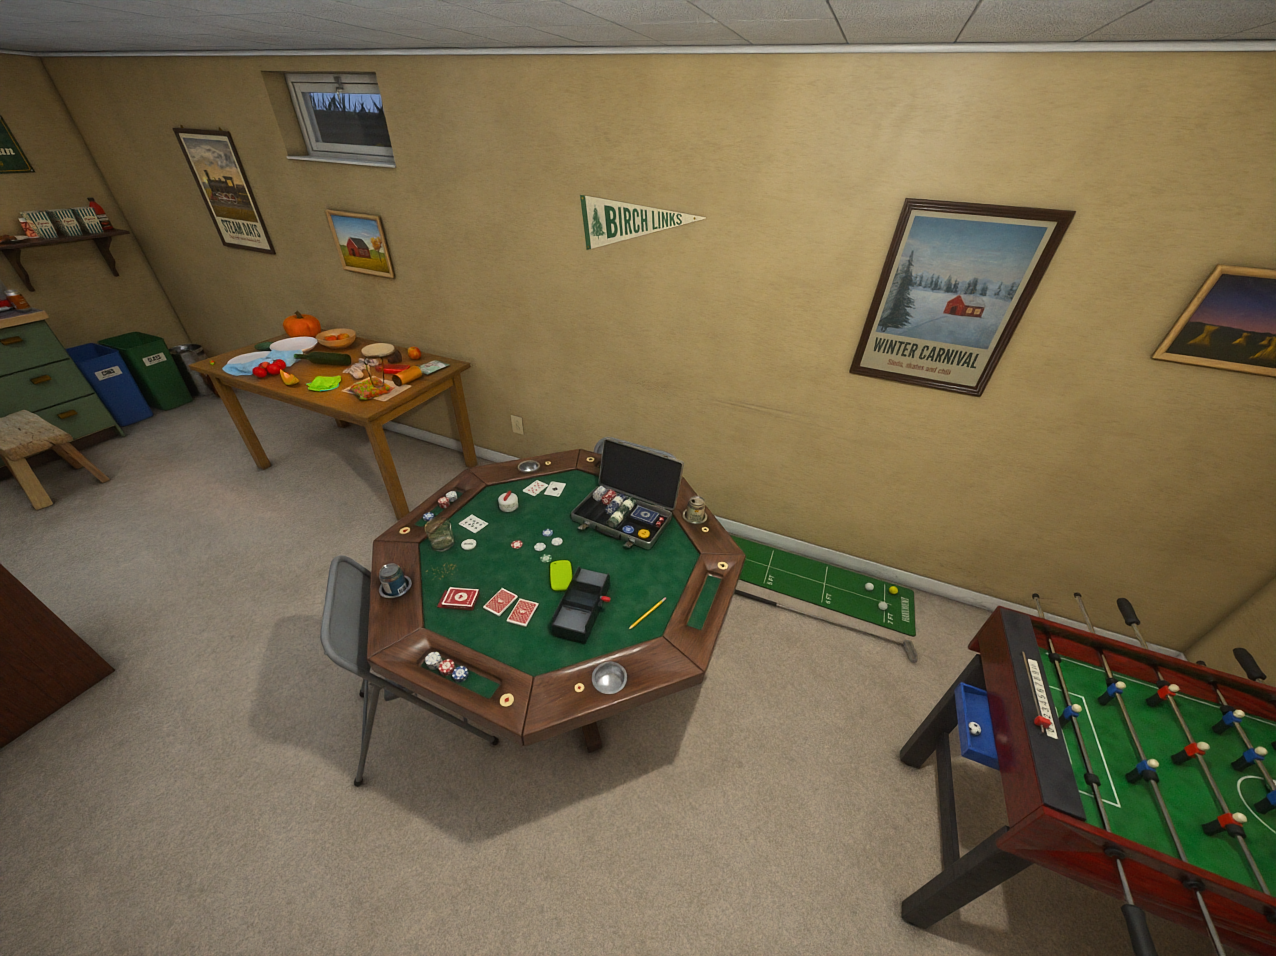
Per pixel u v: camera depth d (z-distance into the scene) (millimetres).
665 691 1309
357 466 3354
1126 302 1674
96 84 3033
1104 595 2253
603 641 1407
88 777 1751
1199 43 1318
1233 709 1207
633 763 1856
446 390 3273
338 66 2342
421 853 1606
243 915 1466
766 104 1772
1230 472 1816
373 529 2851
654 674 1317
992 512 2252
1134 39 1344
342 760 1828
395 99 2318
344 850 1605
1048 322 1789
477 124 2228
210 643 2206
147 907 1473
